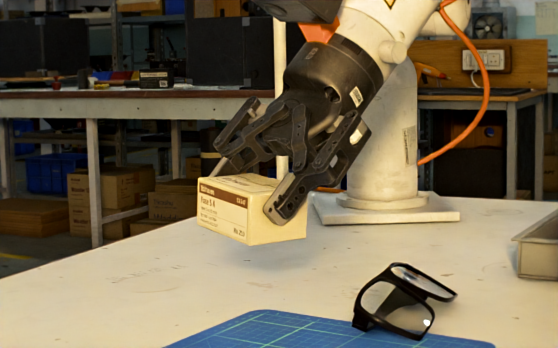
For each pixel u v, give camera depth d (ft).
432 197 4.384
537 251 2.990
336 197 4.255
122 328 2.586
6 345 2.441
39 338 2.501
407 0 2.681
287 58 13.472
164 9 18.112
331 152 2.427
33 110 15.425
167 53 33.879
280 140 2.593
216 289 2.990
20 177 25.198
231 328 2.541
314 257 3.412
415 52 14.570
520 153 14.480
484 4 28.015
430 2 2.740
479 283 2.982
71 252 15.648
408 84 4.099
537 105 13.762
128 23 18.627
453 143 4.470
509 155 12.202
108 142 18.304
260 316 2.649
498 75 14.055
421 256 3.385
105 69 18.791
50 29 16.165
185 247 3.631
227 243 3.689
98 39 35.112
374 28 2.631
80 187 16.777
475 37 28.080
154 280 3.121
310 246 3.600
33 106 15.414
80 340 2.481
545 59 13.717
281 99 2.712
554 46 27.978
